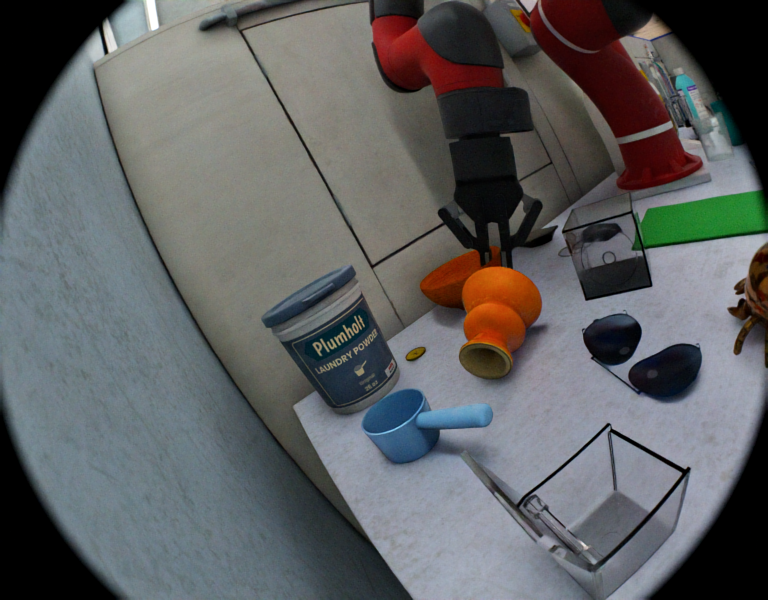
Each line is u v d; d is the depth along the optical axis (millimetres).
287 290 469
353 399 356
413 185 536
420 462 243
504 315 282
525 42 565
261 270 454
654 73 800
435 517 186
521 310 299
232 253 438
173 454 140
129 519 73
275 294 463
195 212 415
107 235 208
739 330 146
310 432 371
